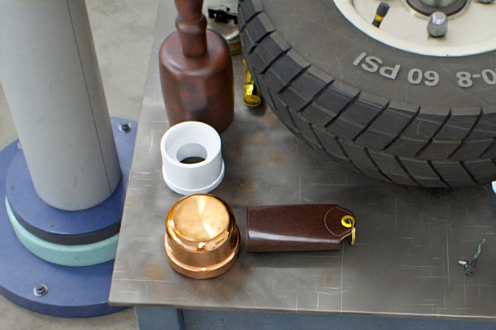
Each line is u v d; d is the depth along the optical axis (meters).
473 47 1.009
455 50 1.005
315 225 1.085
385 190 1.146
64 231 1.999
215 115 1.147
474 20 1.070
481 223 1.124
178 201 1.068
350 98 0.964
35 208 2.027
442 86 0.963
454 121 0.955
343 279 1.081
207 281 1.076
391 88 0.962
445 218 1.127
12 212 2.052
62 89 1.765
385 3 1.030
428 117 0.954
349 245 1.105
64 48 1.703
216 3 1.300
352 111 0.970
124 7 2.538
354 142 0.993
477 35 1.059
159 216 1.119
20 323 2.048
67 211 2.025
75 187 1.971
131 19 2.516
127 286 1.070
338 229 1.086
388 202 1.137
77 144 1.882
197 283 1.074
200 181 1.121
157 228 1.111
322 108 0.987
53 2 1.624
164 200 1.131
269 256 1.095
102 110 1.889
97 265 2.071
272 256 1.095
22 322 2.050
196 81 1.099
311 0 1.025
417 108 0.956
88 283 2.047
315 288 1.074
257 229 1.077
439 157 0.983
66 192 1.981
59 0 1.631
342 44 0.990
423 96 0.957
